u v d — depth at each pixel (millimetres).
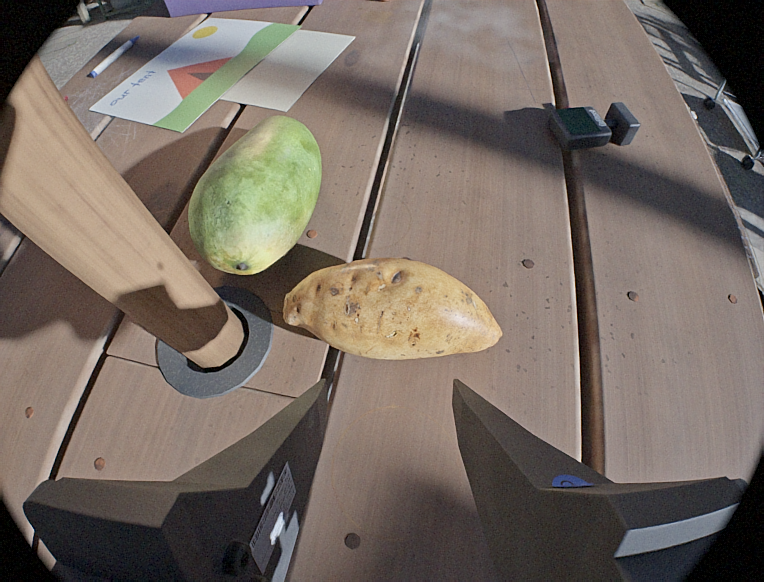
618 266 226
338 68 346
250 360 207
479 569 155
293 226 206
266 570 76
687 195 254
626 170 267
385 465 179
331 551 162
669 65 1647
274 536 79
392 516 168
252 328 216
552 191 258
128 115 331
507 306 217
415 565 158
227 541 61
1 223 277
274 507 79
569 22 387
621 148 279
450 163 275
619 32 379
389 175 272
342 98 321
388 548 162
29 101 73
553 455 75
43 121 79
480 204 255
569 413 186
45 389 204
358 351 183
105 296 131
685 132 289
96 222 104
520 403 190
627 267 226
